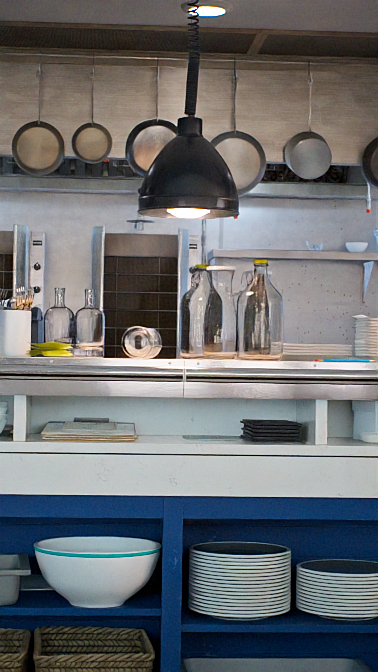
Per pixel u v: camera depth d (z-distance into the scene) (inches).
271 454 137.93
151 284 260.82
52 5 194.70
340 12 195.97
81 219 270.00
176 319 261.03
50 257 269.48
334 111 223.38
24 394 136.99
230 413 152.93
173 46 216.99
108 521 155.61
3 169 263.77
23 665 141.14
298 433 143.27
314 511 139.72
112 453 137.22
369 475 138.71
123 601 140.65
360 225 273.66
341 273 273.25
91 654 139.63
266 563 140.75
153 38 211.77
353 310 273.30
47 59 220.11
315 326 272.74
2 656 138.76
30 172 217.68
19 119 219.98
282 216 272.65
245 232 272.11
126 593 138.75
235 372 137.48
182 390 138.04
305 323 272.62
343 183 268.85
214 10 192.60
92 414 151.91
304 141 217.35
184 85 221.82
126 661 139.90
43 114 220.24
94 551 147.60
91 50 220.07
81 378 136.89
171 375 137.07
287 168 265.96
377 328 157.26
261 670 154.87
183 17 200.33
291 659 155.31
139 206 146.02
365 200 273.80
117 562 136.13
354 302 273.33
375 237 273.82
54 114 220.36
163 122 217.26
